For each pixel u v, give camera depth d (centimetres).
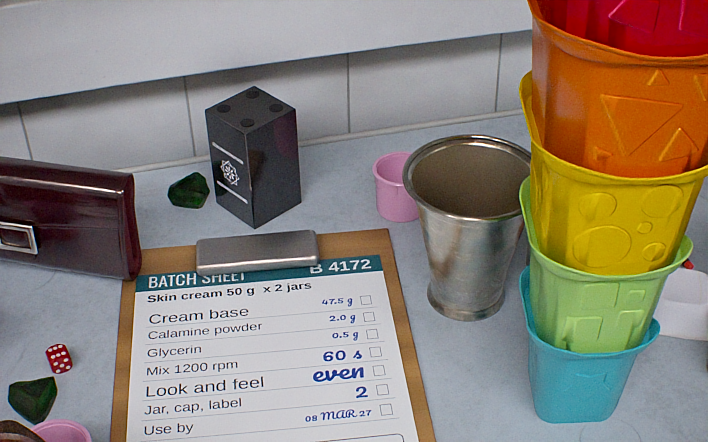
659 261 56.9
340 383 71.3
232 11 81.0
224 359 73.3
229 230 85.9
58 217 76.0
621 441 67.1
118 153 91.5
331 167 92.8
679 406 69.3
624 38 46.1
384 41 86.3
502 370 72.6
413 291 79.5
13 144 88.1
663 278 58.6
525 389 71.1
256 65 89.2
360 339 74.7
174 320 76.6
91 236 76.9
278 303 77.9
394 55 92.0
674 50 46.5
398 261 82.3
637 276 56.8
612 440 67.2
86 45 79.7
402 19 85.3
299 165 93.1
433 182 75.6
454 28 87.1
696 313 74.1
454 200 77.4
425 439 67.2
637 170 51.9
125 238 77.8
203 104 90.4
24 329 76.7
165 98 89.1
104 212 74.9
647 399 70.0
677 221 54.9
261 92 84.4
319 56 85.8
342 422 68.4
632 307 59.7
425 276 80.8
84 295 79.7
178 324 76.2
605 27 45.9
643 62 46.5
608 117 49.4
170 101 89.4
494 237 69.9
